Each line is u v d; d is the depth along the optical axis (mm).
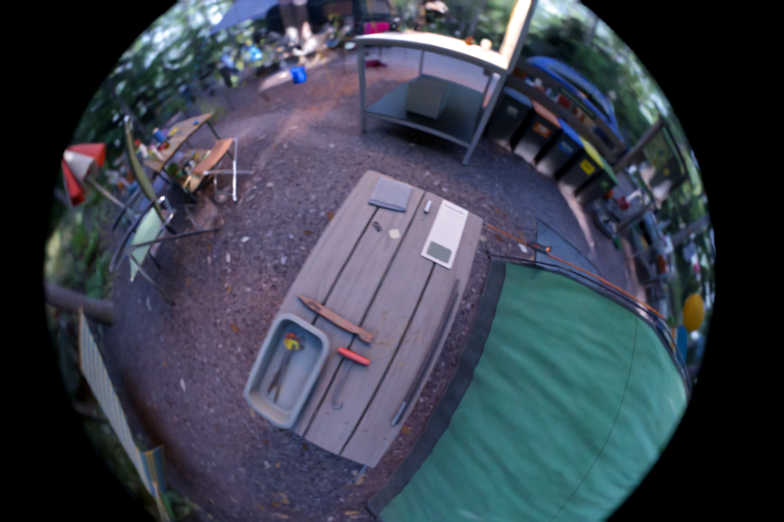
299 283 538
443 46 516
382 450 398
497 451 416
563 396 356
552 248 1103
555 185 1332
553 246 1109
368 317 515
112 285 903
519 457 339
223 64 1753
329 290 536
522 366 561
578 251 1106
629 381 153
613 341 274
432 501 405
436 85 954
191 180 1034
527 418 424
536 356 533
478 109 1299
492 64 488
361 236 601
